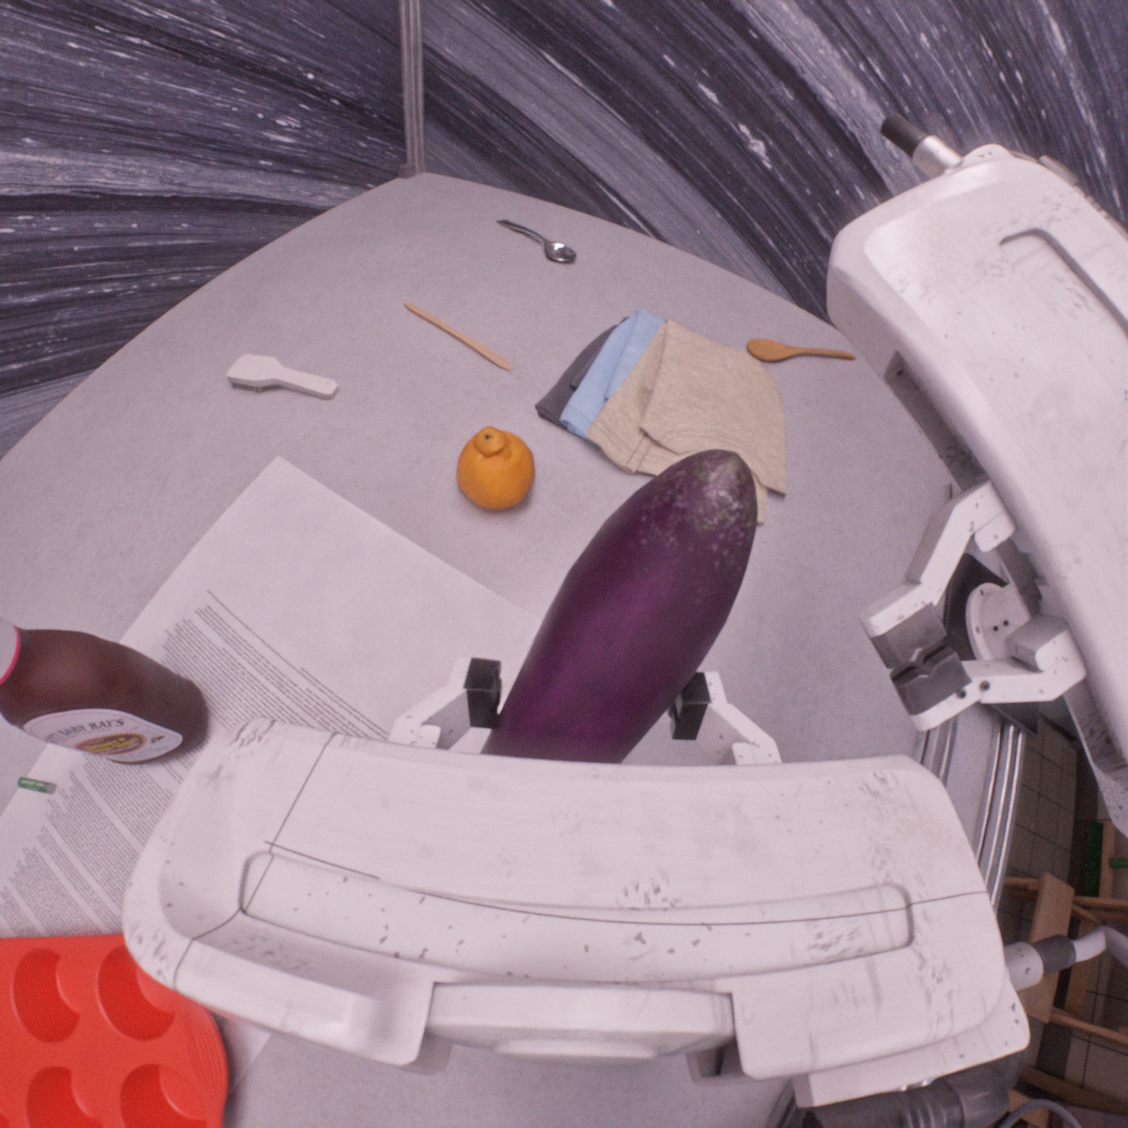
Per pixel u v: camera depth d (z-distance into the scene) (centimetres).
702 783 10.6
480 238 68.1
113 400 46.5
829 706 40.0
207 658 35.2
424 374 52.2
